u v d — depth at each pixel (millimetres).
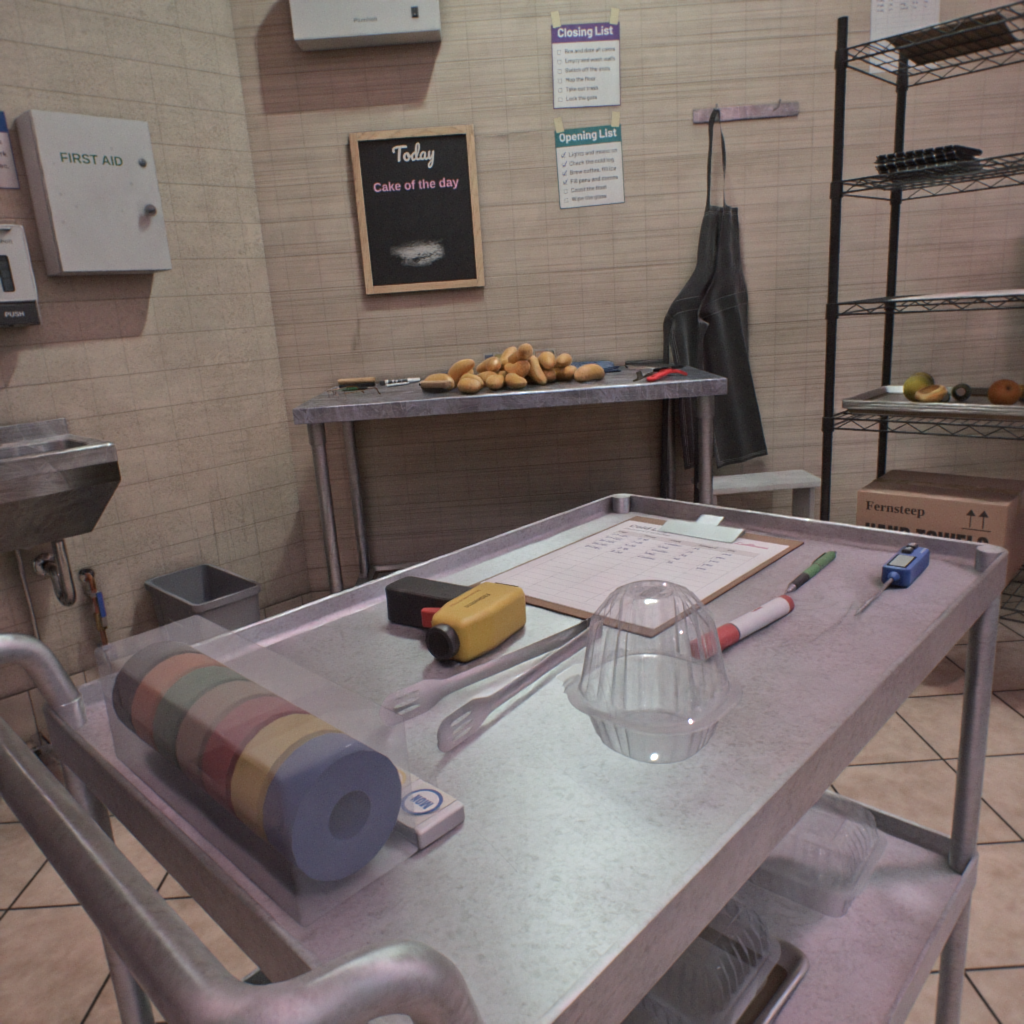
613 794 476
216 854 447
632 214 2621
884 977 744
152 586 2403
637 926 347
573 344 2725
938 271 2679
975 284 2691
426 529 2887
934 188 2612
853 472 2852
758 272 2673
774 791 433
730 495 2868
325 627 762
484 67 2504
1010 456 2845
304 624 761
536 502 2866
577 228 2630
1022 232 2650
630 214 2621
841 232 2643
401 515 2872
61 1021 1356
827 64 2514
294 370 2736
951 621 651
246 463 2689
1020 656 2386
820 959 768
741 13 2474
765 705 564
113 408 2359
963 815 849
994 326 2728
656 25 2480
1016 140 2578
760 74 2519
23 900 1654
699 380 2165
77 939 1537
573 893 399
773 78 2522
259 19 2462
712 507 1006
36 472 1909
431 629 656
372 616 781
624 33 2485
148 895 293
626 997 344
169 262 2292
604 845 432
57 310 2219
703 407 2222
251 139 2549
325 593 2936
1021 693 2179
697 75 2517
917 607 711
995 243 2658
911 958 762
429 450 2813
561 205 2610
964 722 829
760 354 2742
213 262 2518
